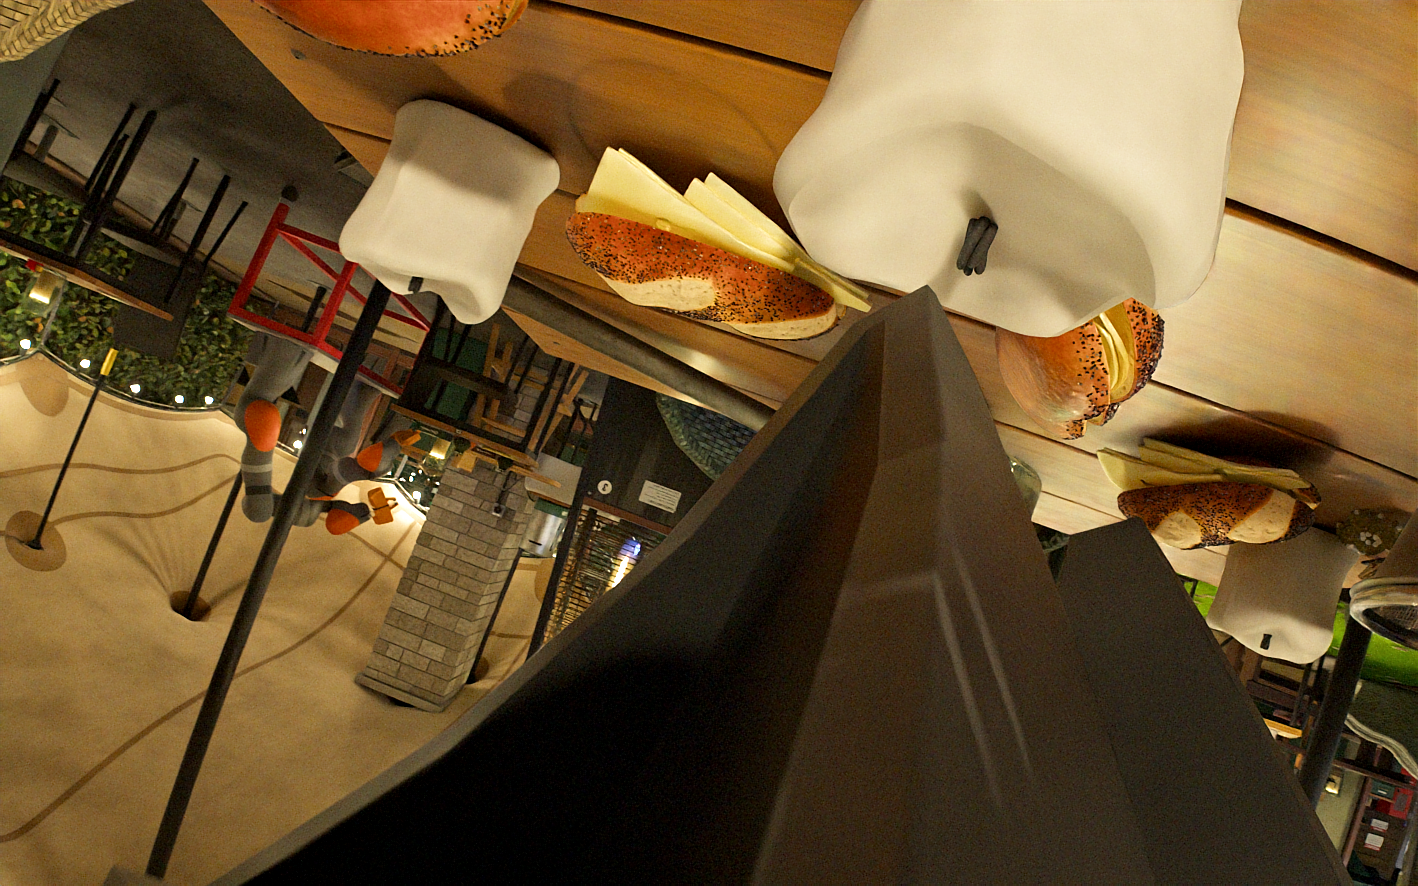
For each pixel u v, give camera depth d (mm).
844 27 196
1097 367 224
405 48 182
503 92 294
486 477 5655
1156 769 86
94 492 4904
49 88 2925
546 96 286
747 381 604
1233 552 460
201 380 7049
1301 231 202
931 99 109
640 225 311
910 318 76
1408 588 258
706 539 66
